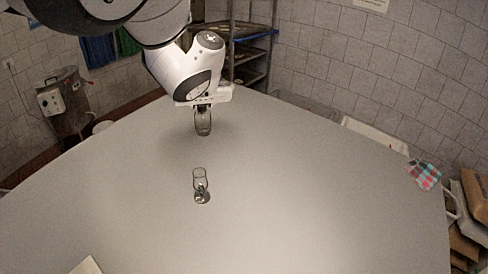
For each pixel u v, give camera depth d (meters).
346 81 1.518
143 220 0.501
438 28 0.889
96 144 0.718
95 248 0.421
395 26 1.086
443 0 0.777
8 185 1.400
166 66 0.438
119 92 2.508
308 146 0.765
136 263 0.412
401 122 1.362
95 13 0.091
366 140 0.815
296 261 0.440
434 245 0.429
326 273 0.414
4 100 1.275
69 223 0.458
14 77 1.303
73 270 0.352
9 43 1.137
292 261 0.440
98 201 0.528
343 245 0.466
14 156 1.517
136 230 0.477
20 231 0.397
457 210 0.872
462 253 0.819
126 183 0.589
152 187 0.587
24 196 0.489
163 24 0.236
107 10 0.095
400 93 1.276
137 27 0.228
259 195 0.587
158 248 0.448
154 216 0.514
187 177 0.626
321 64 1.583
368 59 1.325
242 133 0.808
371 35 1.227
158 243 0.458
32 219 0.437
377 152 0.756
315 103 1.708
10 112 1.368
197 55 0.435
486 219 0.676
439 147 1.211
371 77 1.373
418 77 1.134
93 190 0.555
